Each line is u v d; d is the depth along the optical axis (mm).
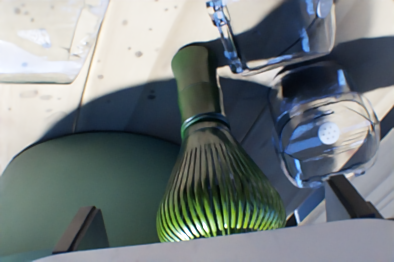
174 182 208
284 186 412
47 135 318
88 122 313
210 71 262
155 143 324
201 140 223
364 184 443
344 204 144
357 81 314
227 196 210
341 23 270
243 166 206
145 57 275
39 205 272
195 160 220
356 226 101
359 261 86
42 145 315
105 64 275
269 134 349
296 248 95
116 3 241
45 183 285
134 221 264
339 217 150
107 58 271
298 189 420
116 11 245
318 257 90
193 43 271
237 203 211
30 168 302
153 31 260
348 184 156
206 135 226
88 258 104
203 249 101
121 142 312
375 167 431
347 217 139
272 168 386
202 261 96
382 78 314
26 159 312
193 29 262
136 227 261
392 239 93
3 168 342
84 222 158
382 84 319
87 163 293
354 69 304
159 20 254
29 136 317
